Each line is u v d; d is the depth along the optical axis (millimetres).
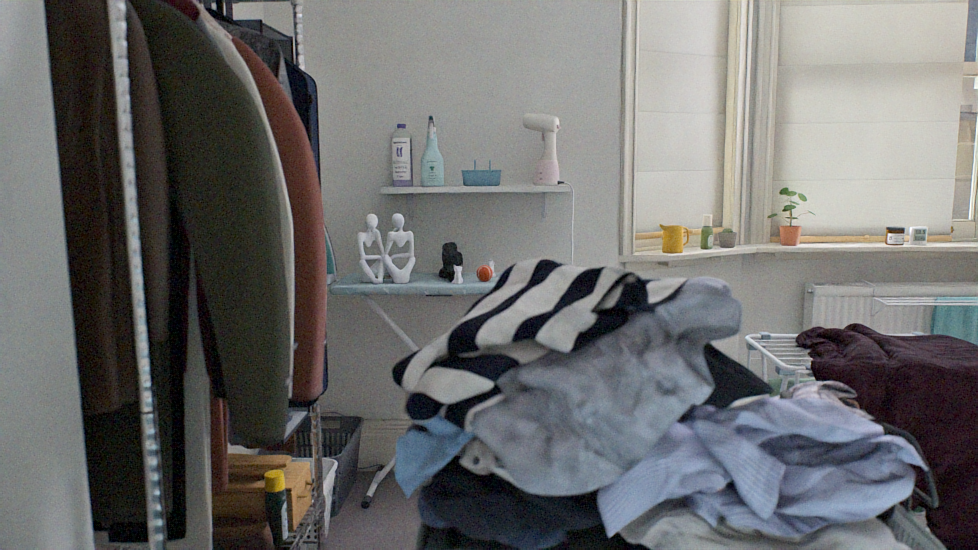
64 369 1053
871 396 1821
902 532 1216
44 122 1011
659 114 3114
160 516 1159
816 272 3424
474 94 2989
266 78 1372
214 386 1257
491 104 2991
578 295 1144
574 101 2974
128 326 1142
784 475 1135
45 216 1012
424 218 3071
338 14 2968
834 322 3316
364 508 2866
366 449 3205
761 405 1110
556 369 1069
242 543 1740
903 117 3333
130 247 1092
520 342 1138
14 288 950
